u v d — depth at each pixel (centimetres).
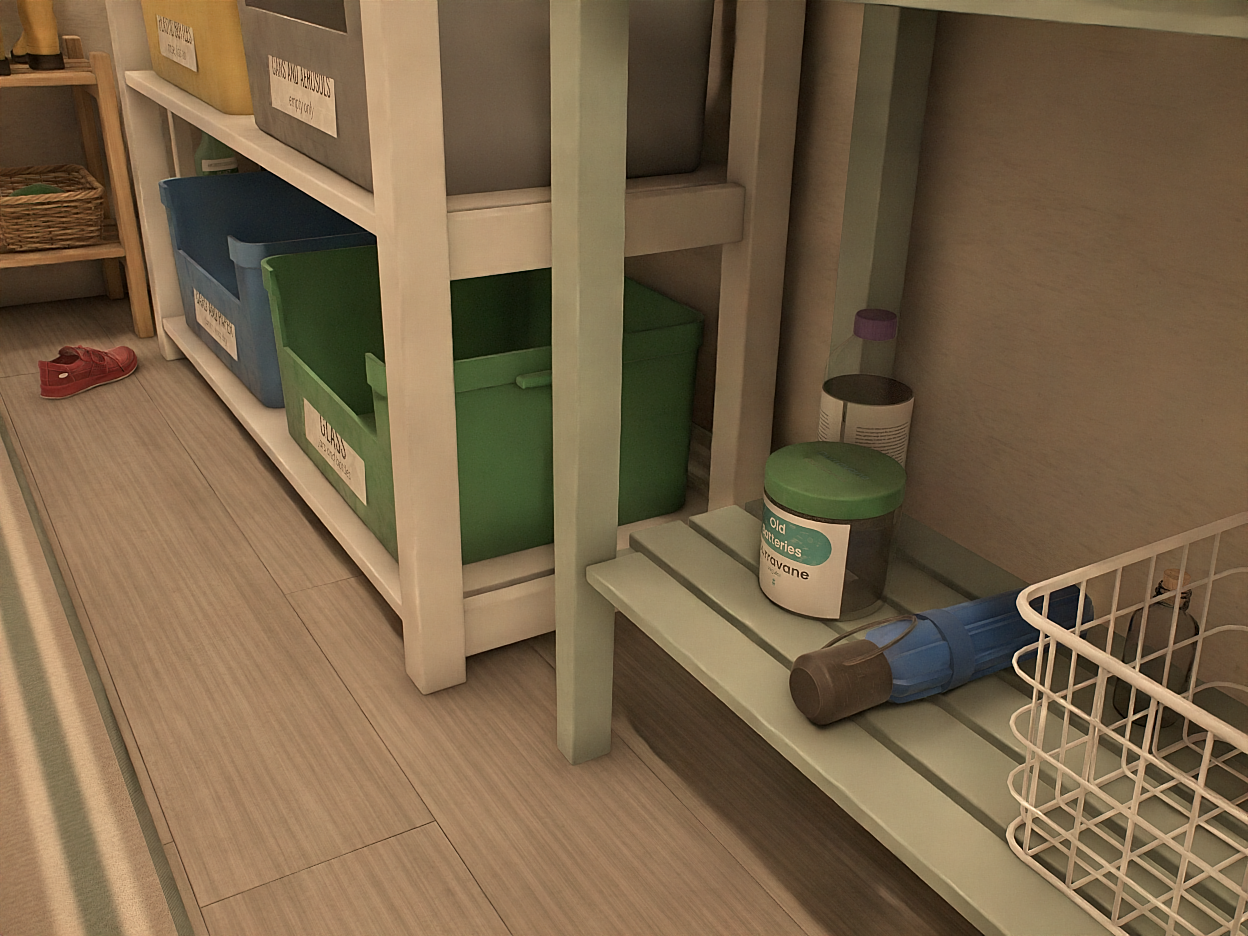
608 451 90.4
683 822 95.6
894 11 89.7
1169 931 57.3
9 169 202.1
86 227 190.7
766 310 114.4
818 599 85.5
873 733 75.9
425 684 109.8
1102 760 73.0
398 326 95.8
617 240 83.9
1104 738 75.3
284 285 140.2
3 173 201.8
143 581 127.9
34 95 204.5
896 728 75.4
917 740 74.3
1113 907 60.1
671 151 112.1
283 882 89.0
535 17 100.2
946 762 72.5
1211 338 80.3
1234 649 83.6
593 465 90.2
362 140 101.2
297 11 129.7
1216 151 77.5
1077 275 88.3
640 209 104.2
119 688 110.5
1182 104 78.8
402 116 89.1
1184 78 78.4
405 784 99.1
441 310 96.6
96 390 177.4
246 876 89.5
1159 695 53.7
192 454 157.6
